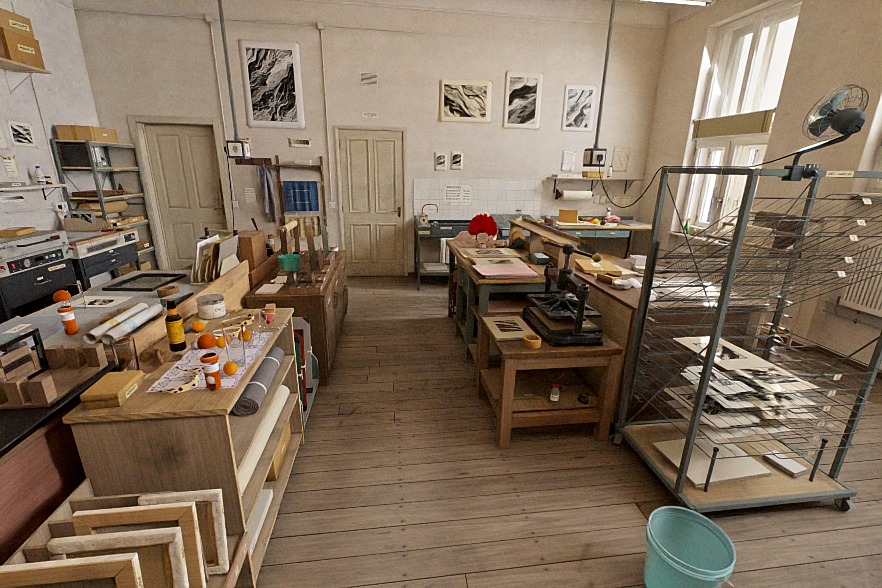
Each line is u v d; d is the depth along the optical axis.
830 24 3.780
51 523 1.202
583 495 2.216
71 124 4.887
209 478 1.434
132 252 4.839
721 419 2.081
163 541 1.060
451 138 6.013
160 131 5.610
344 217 6.142
